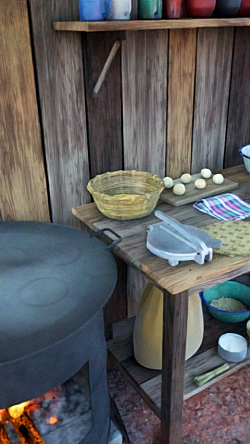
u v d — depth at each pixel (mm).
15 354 860
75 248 1258
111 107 1614
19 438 1128
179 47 1680
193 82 1779
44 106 1470
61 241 1298
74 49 1455
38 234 1342
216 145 1983
